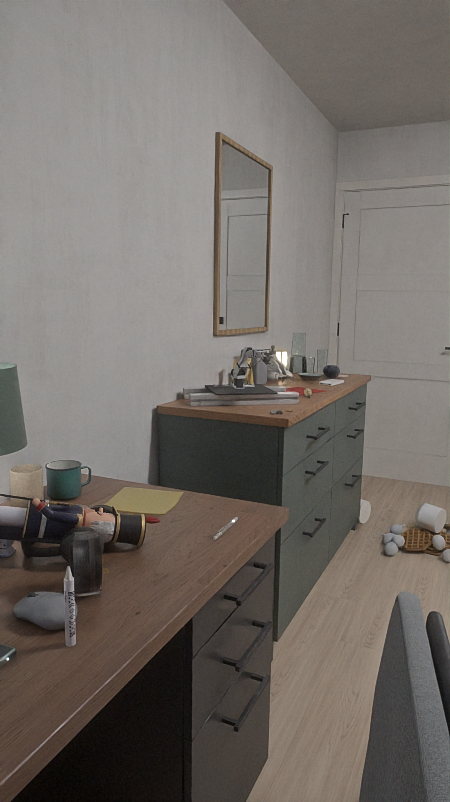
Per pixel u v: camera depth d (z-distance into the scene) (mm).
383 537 3023
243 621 1282
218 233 2381
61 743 677
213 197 2361
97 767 1196
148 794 1147
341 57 2798
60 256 1566
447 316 3876
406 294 3966
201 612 1075
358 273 4082
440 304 3884
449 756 444
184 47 2060
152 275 1992
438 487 4033
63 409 1628
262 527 1291
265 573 1261
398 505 3651
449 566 2796
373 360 4123
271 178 2867
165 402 2143
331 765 1569
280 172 3036
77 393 1678
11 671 773
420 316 3948
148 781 1142
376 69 2932
